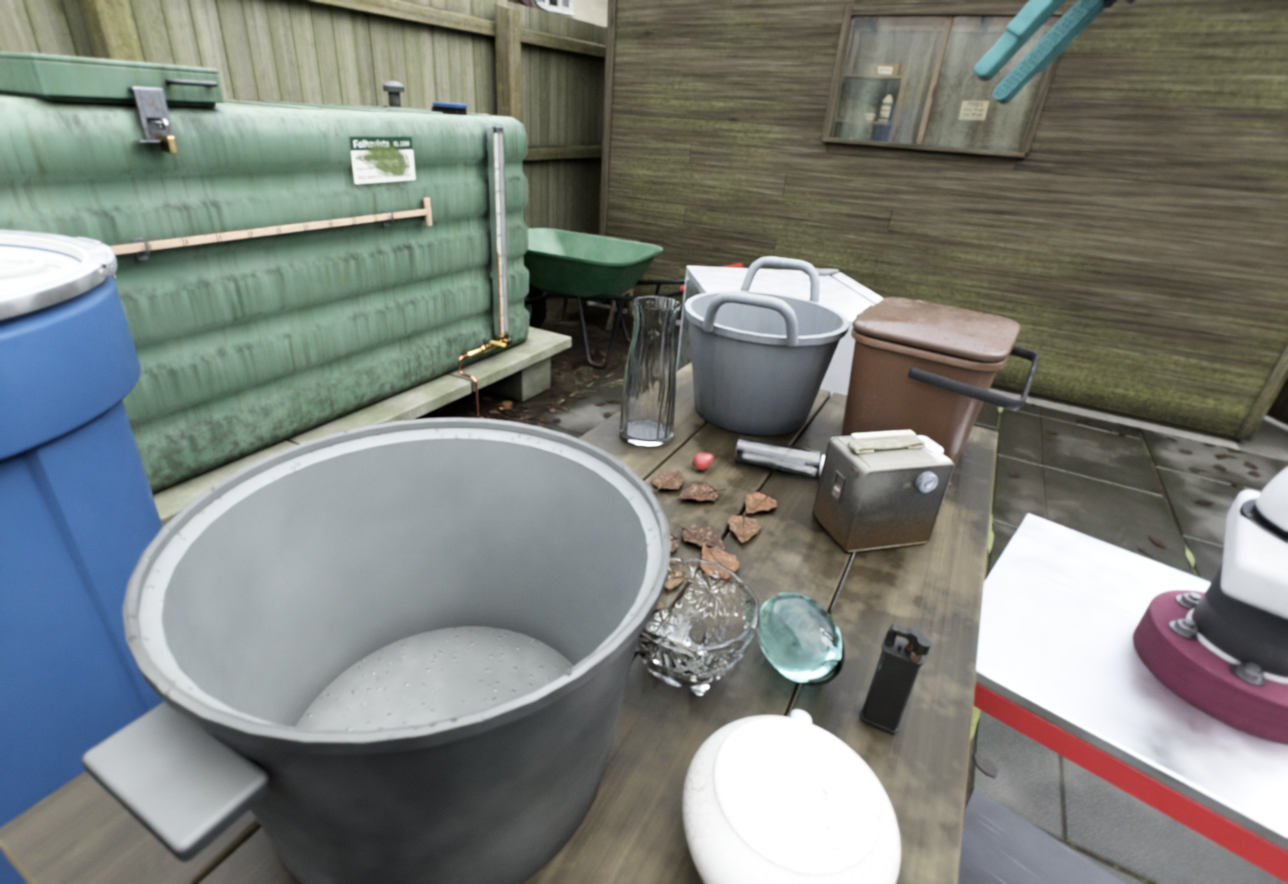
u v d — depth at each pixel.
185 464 1.708
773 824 0.357
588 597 0.512
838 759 0.397
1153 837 1.273
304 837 0.325
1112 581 0.807
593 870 0.406
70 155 1.328
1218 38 2.563
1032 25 0.537
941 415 0.821
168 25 2.262
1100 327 3.108
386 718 0.488
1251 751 0.590
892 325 0.842
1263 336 2.826
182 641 0.345
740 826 0.357
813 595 0.655
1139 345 3.058
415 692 0.511
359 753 0.260
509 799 0.329
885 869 0.352
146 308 1.527
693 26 3.518
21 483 0.812
